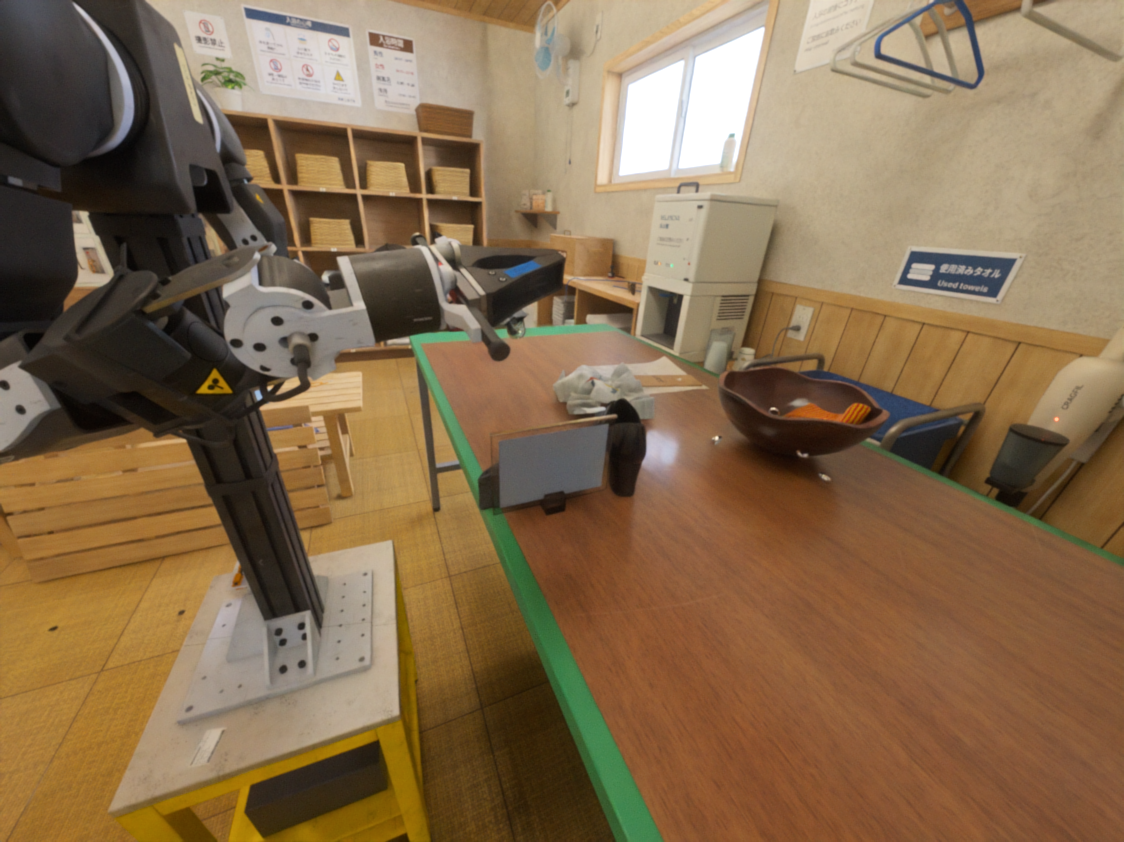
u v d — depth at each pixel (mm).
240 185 481
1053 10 865
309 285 238
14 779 838
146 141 313
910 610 439
